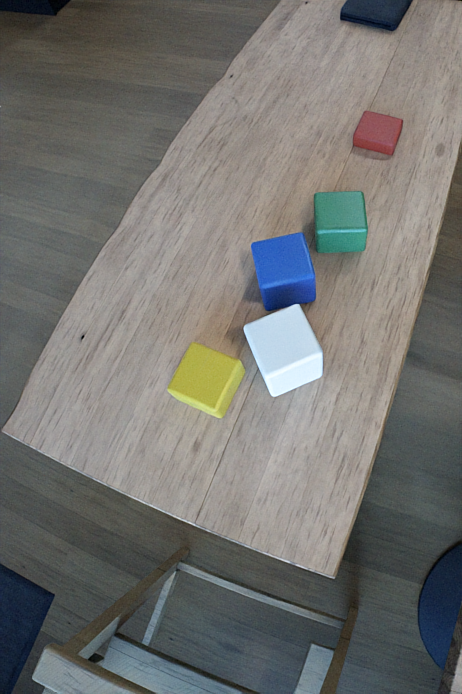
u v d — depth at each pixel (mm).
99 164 1720
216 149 529
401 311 438
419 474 1230
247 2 2205
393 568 1129
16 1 2222
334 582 1118
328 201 443
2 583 1096
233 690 571
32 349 1395
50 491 1212
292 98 565
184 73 1945
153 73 1956
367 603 1094
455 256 1514
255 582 1119
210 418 398
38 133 1820
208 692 570
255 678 1018
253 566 1137
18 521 1174
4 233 1595
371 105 558
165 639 1056
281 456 384
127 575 1122
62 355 424
